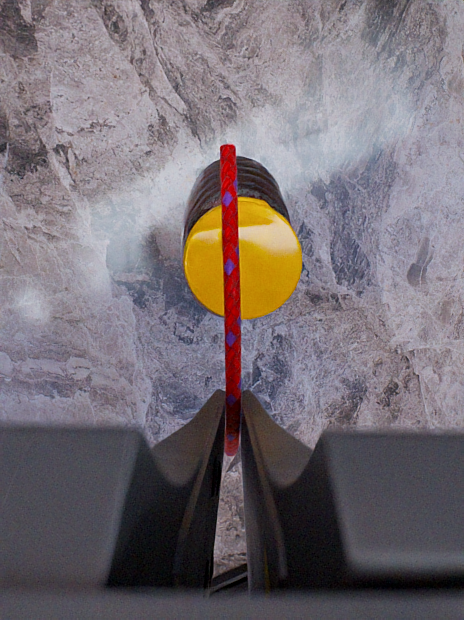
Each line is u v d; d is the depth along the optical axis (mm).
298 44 278
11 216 292
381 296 321
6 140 281
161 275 308
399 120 292
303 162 295
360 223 307
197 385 329
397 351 332
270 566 66
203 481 80
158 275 308
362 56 282
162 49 274
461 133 297
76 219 295
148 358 322
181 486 60
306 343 326
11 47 268
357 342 328
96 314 311
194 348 322
